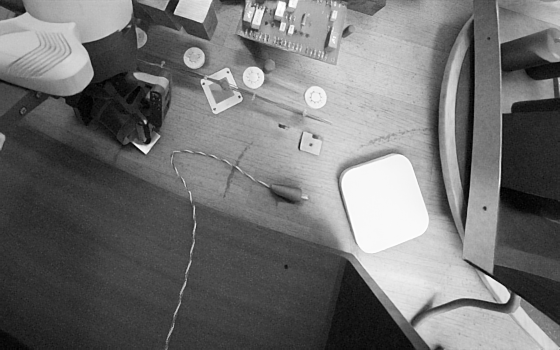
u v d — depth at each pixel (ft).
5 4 0.836
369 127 1.011
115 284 0.746
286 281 0.752
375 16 1.200
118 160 0.971
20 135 0.931
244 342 0.681
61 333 0.680
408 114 1.026
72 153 0.910
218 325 0.701
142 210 0.840
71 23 0.544
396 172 0.915
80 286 0.739
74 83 0.461
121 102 0.775
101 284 0.744
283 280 0.753
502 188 0.760
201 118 1.034
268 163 0.967
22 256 0.767
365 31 1.172
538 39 0.766
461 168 0.836
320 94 0.897
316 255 0.781
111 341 0.677
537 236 0.693
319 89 0.904
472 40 1.025
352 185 0.903
